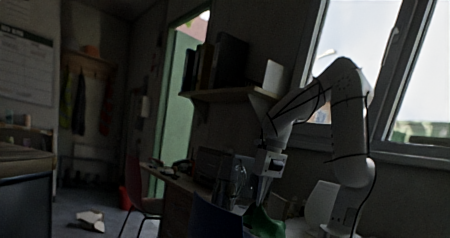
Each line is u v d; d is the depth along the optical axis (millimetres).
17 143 3093
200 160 1821
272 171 1016
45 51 2945
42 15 2852
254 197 1687
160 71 3324
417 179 1123
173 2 3027
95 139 4531
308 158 1560
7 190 1055
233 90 1736
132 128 4067
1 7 2690
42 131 3059
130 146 4137
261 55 1877
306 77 1590
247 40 1998
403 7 1152
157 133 3446
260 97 1736
